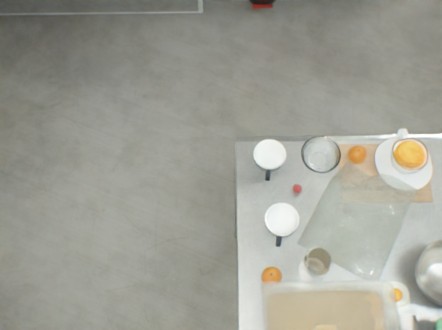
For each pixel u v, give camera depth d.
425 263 1.311
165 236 2.181
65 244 2.171
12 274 2.125
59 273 2.125
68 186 2.269
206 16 2.609
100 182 2.275
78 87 2.458
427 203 1.384
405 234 1.352
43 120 2.392
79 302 2.081
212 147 2.335
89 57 2.521
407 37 2.553
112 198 2.247
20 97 2.439
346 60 2.505
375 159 1.407
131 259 2.145
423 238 1.348
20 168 2.302
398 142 1.368
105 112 2.406
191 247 2.163
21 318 2.059
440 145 1.448
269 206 1.384
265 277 1.268
